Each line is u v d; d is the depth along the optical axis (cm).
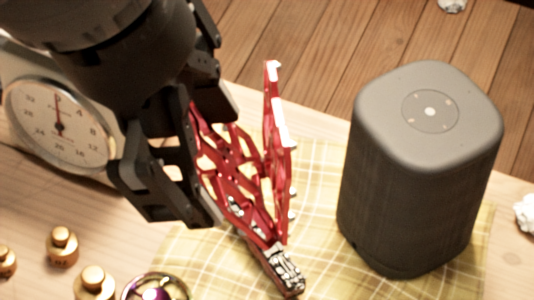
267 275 104.1
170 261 104.3
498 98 218.3
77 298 99.0
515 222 109.2
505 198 110.8
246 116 114.9
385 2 231.4
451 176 93.9
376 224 100.3
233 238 106.2
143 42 62.4
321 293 103.3
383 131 94.6
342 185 103.4
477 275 105.3
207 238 105.9
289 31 225.2
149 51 62.9
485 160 95.4
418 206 96.0
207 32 74.3
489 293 104.5
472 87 98.0
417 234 99.0
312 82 217.9
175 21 63.8
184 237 105.8
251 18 226.7
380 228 100.2
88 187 108.8
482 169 96.3
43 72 100.4
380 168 95.5
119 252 104.8
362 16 228.7
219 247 105.5
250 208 78.2
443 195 95.6
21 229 105.7
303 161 111.9
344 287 103.9
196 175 70.7
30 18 57.6
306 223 107.7
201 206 72.3
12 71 102.2
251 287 103.2
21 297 101.5
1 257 100.9
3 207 107.0
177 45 64.3
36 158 110.4
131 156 65.6
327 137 113.9
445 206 97.1
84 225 106.3
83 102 99.9
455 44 225.8
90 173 106.4
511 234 108.4
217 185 75.6
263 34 224.4
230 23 225.6
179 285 102.9
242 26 225.3
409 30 227.2
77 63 62.9
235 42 222.8
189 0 72.1
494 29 228.7
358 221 102.7
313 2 230.2
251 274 104.0
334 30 226.1
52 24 57.9
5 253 100.9
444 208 97.3
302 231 107.2
